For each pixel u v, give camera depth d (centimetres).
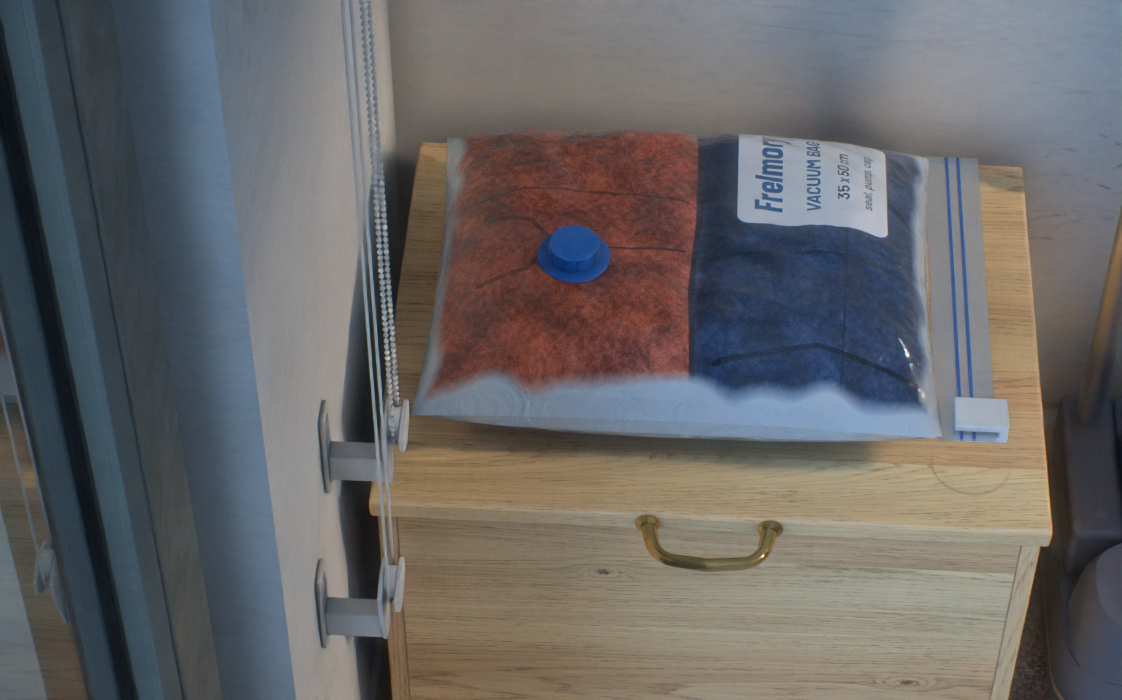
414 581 228.8
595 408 215.7
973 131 248.0
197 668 180.3
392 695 241.6
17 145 137.3
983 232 240.3
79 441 154.8
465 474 220.7
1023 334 232.0
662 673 236.9
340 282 215.0
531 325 215.7
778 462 221.9
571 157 227.7
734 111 247.7
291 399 189.8
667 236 221.2
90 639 161.9
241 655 195.7
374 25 230.9
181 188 160.6
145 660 171.2
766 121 248.4
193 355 171.7
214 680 187.5
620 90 246.5
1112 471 257.5
